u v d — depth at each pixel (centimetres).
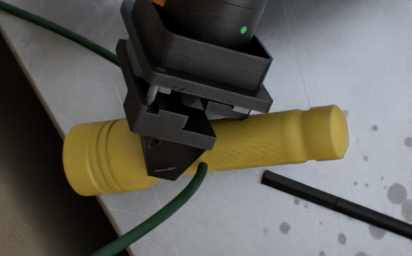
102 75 58.6
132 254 58.2
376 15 58.6
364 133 58.3
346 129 48.6
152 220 40.3
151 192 58.3
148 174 49.7
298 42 58.5
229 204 58.2
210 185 58.3
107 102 58.5
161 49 45.3
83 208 84.0
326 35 58.5
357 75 58.4
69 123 58.5
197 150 47.3
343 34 58.5
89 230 80.7
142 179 51.4
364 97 58.4
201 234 58.2
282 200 58.2
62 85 58.6
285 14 58.6
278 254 58.1
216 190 58.3
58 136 93.6
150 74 44.5
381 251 58.0
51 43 58.7
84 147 51.8
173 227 58.2
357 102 58.4
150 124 45.1
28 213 62.5
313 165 58.3
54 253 63.2
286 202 58.2
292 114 48.2
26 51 58.7
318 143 47.1
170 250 58.2
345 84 58.4
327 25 58.6
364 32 58.5
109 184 51.8
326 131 46.9
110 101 58.5
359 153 58.3
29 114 84.6
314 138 47.2
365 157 58.3
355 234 58.1
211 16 46.4
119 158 50.9
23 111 82.5
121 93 58.5
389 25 58.5
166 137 45.7
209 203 58.2
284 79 58.5
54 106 58.5
